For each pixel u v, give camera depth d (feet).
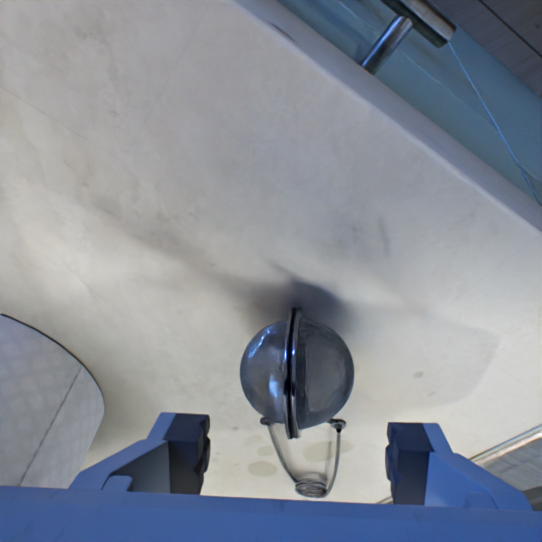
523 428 0.803
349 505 0.321
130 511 0.310
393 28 0.716
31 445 0.694
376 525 0.301
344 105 0.492
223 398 0.842
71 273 0.688
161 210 0.601
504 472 0.880
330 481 0.919
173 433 0.448
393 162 0.526
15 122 0.545
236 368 0.784
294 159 0.537
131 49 0.480
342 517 0.307
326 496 1.029
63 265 0.679
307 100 0.493
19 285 0.715
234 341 0.743
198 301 0.696
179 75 0.491
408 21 0.705
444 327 0.676
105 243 0.645
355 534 0.294
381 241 0.594
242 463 0.978
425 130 0.551
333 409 0.591
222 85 0.493
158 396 0.859
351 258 0.616
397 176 0.536
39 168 0.581
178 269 0.660
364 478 0.963
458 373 0.734
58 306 0.735
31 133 0.552
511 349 0.689
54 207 0.616
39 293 0.722
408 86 0.965
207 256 0.640
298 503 0.322
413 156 0.519
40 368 0.749
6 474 0.650
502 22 3.022
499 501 0.360
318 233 0.597
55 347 0.785
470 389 0.754
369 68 0.752
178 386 0.833
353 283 0.642
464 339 0.686
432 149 0.518
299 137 0.520
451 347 0.699
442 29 0.704
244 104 0.503
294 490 1.027
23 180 0.594
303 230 0.597
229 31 0.459
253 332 0.725
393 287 0.639
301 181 0.553
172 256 0.647
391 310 0.666
